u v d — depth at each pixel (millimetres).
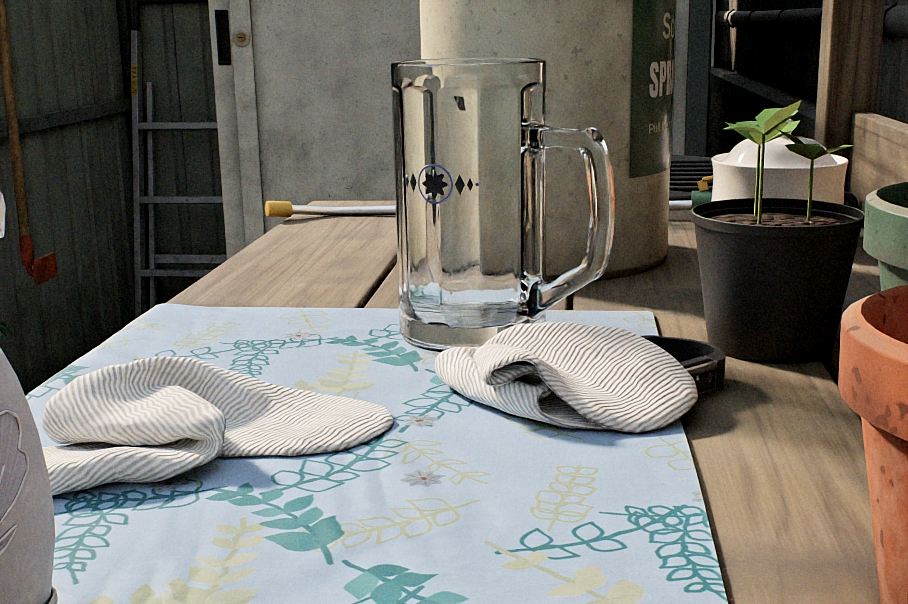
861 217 586
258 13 2093
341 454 464
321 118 2128
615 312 677
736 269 570
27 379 3056
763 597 349
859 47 980
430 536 389
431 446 471
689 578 357
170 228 3814
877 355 284
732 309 580
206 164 3743
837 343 615
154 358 497
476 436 481
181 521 405
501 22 726
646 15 739
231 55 2146
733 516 406
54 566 373
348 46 2087
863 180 952
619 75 737
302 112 2131
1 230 323
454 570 365
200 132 3717
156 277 3713
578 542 383
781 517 404
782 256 557
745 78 3072
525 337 542
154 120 3684
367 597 349
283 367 583
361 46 2089
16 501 295
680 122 2048
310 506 415
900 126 864
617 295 728
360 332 645
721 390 541
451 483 433
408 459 458
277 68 2112
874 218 435
